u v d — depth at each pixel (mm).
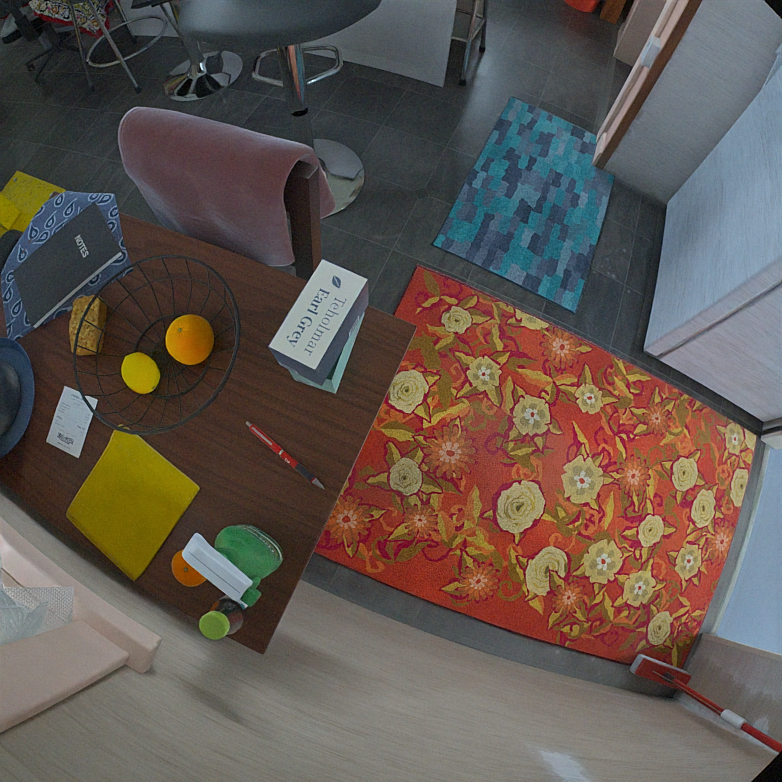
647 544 1340
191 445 690
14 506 657
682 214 1406
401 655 965
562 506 1376
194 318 669
